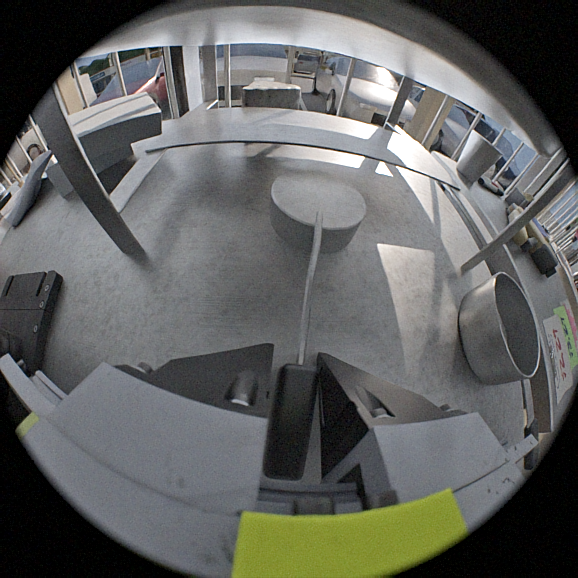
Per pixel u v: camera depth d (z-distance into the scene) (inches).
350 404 2.01
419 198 8.02
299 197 5.06
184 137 5.27
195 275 4.81
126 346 3.72
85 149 4.57
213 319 4.35
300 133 5.90
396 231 6.47
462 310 4.98
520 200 10.44
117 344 3.69
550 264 6.47
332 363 3.32
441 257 6.26
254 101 7.58
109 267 4.58
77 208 5.62
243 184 6.69
